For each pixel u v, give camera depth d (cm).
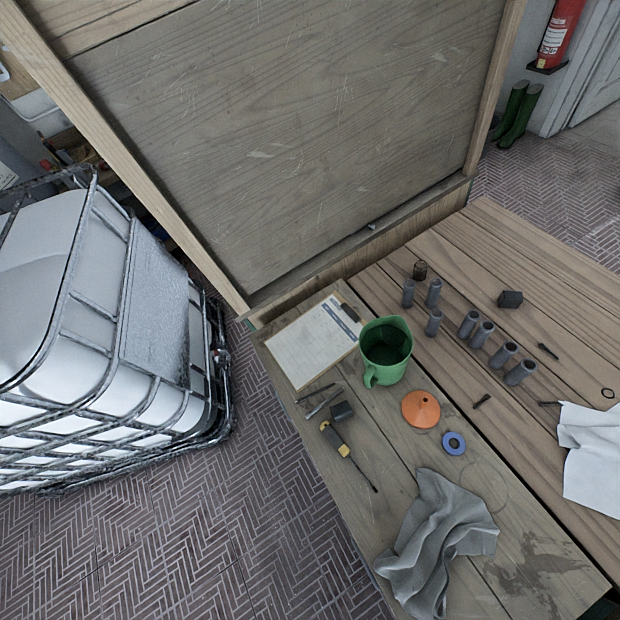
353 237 111.4
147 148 57.6
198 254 76.9
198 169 65.2
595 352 84.1
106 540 157.0
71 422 102.6
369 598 125.4
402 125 85.6
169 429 135.5
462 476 71.5
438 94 84.5
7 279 98.6
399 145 90.3
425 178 107.7
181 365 133.4
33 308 89.0
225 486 158.9
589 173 217.9
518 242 107.5
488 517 66.2
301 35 57.7
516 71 237.9
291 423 168.8
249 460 163.2
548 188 218.4
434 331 92.1
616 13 183.4
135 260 125.3
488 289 100.5
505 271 102.6
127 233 132.5
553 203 210.6
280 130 68.5
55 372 83.6
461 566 63.5
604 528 65.7
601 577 58.7
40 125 198.1
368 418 82.4
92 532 160.4
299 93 65.0
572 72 207.6
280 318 105.3
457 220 118.4
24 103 187.7
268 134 67.7
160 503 161.0
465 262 107.7
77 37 43.6
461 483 70.8
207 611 133.8
